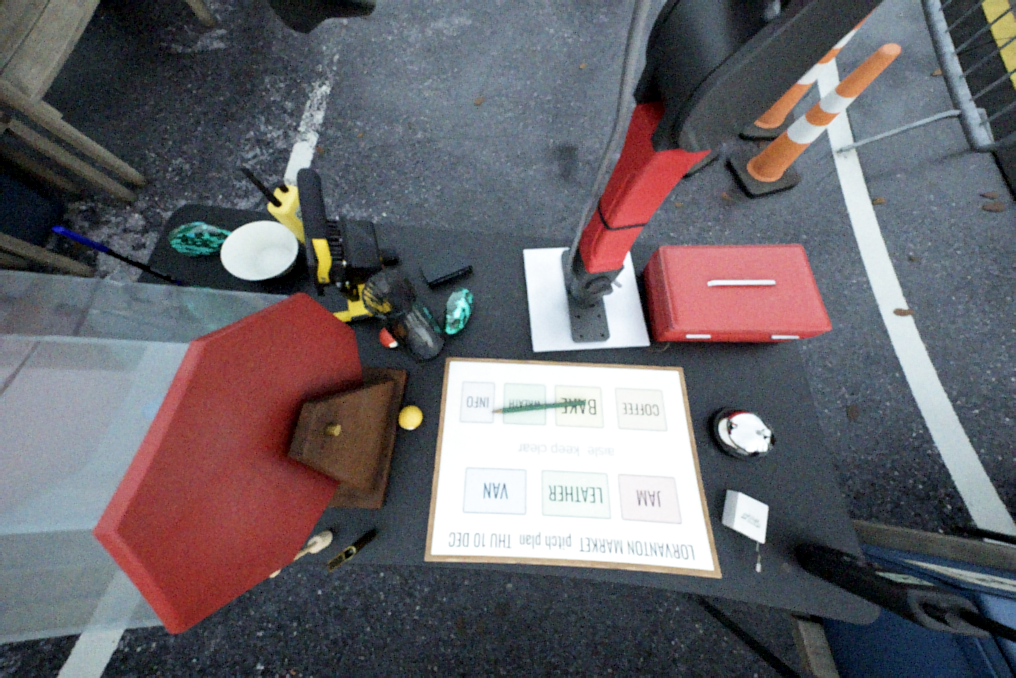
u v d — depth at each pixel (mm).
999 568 756
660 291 554
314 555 471
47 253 1288
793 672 817
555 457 514
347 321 584
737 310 522
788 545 495
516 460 511
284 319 293
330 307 591
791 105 1668
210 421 232
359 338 574
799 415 555
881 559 635
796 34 195
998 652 519
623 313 593
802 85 1594
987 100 1787
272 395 287
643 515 493
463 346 575
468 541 474
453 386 545
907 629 596
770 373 577
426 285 612
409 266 624
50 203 1441
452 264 600
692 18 225
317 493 374
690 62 223
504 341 580
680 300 525
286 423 308
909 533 776
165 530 215
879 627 629
